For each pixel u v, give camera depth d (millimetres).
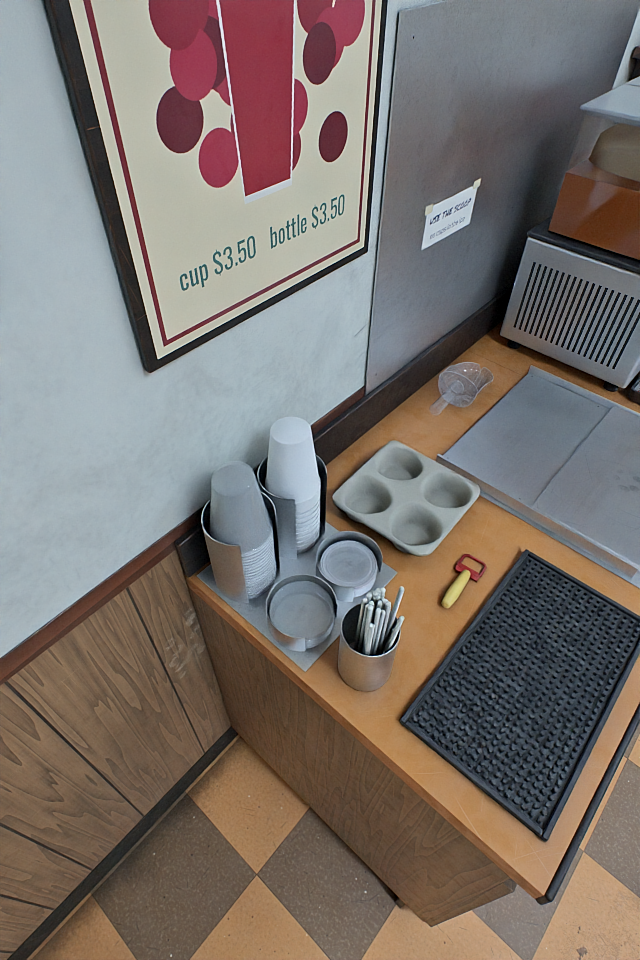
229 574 882
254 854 1461
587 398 1298
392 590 965
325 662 878
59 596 775
